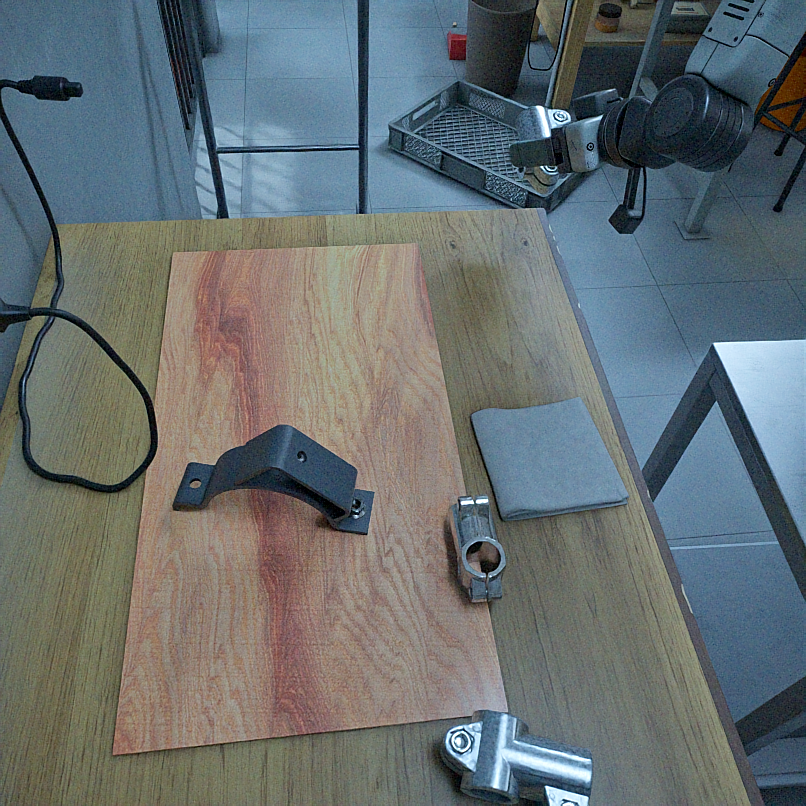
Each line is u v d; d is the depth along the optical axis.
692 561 1.212
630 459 0.750
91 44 1.151
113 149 1.241
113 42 1.285
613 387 1.864
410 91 2.714
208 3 2.678
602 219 2.292
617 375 1.890
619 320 2.016
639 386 1.871
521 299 0.890
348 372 0.800
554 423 0.767
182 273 0.885
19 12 0.866
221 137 2.472
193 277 0.882
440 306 0.876
